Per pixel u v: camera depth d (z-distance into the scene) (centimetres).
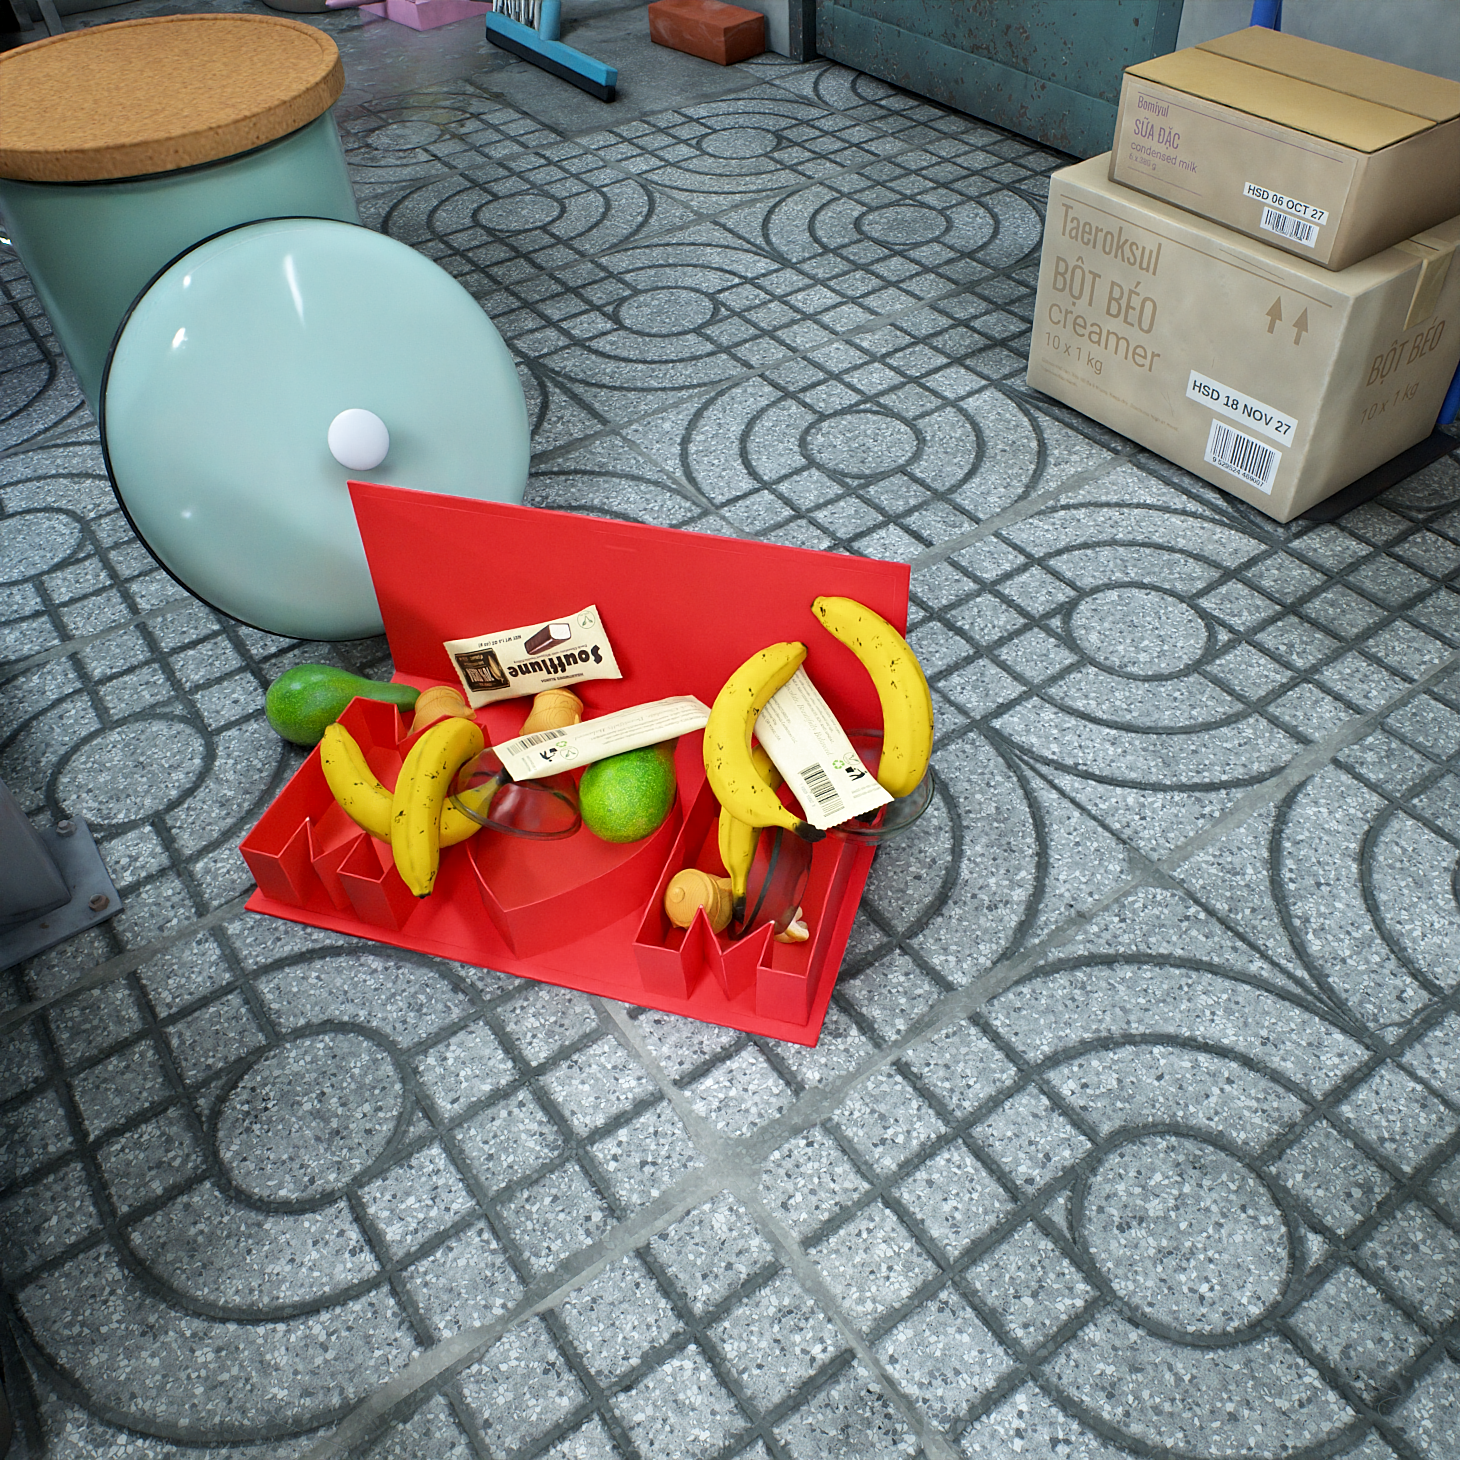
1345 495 128.0
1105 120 183.3
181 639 119.9
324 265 104.4
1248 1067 84.3
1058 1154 80.5
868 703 98.3
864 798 87.5
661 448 140.2
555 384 150.9
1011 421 141.5
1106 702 109.3
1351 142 104.7
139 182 100.5
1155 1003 88.1
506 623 104.2
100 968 93.4
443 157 202.7
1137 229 123.1
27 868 93.4
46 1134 84.1
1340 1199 77.8
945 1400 70.6
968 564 123.6
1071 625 116.6
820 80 221.5
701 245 176.3
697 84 222.3
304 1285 76.4
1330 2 146.7
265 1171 81.7
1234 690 109.8
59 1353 74.1
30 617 123.1
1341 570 120.8
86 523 134.0
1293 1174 79.0
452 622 105.9
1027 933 92.6
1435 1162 79.3
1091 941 91.9
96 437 146.2
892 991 89.5
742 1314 74.3
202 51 112.8
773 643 97.3
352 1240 78.3
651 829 91.6
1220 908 93.6
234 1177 81.5
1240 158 113.3
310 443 105.1
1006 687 111.1
